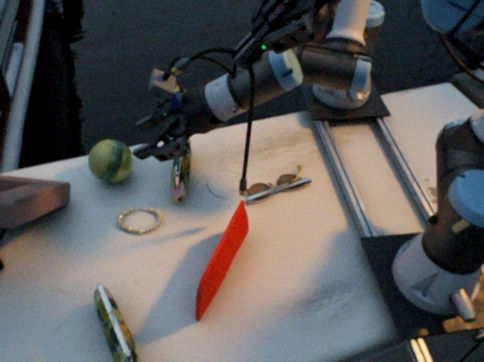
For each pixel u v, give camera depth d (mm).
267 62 674
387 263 774
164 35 4367
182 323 705
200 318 713
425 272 694
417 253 708
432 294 706
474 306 731
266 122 1038
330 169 952
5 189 795
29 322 689
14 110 2475
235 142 986
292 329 712
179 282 752
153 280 751
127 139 3378
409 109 1109
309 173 940
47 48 4082
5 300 709
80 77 3835
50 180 831
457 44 493
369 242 801
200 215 847
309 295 753
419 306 721
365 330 719
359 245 828
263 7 585
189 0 4865
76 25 4372
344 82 745
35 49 2905
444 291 689
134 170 911
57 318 696
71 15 4487
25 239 785
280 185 894
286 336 703
